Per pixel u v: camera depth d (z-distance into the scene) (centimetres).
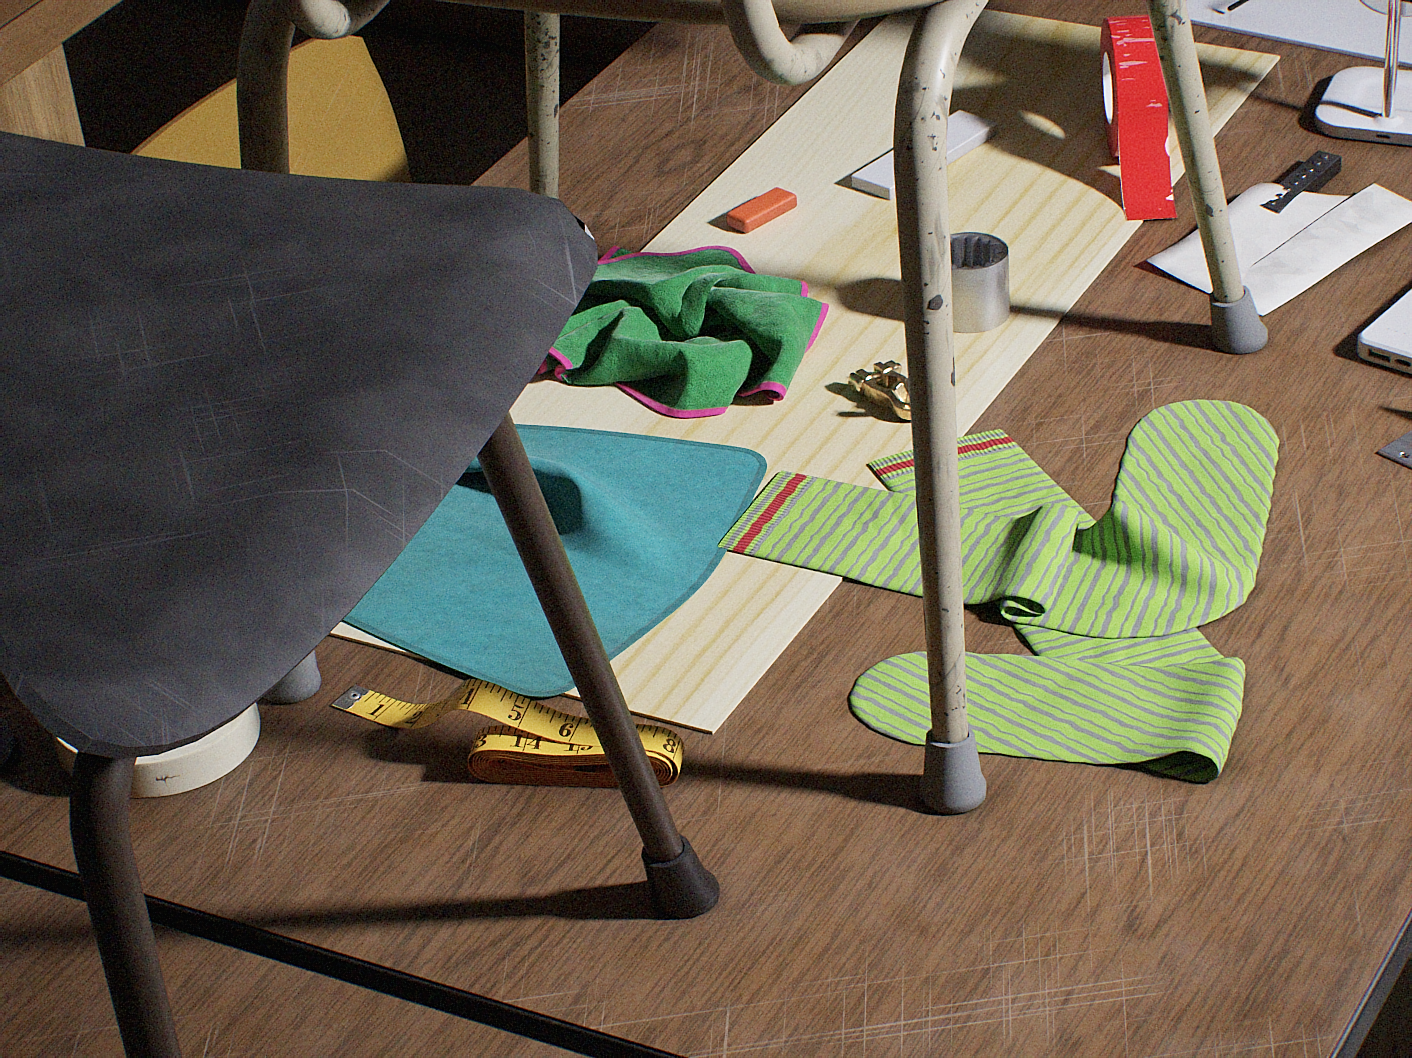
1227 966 148.3
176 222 130.4
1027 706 163.8
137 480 116.7
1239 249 197.4
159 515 114.7
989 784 159.6
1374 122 207.0
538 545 136.9
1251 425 182.5
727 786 160.7
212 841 159.9
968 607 171.1
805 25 141.6
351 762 164.1
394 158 233.5
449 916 154.4
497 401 119.8
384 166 232.8
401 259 125.8
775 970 150.0
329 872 157.5
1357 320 190.9
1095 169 206.5
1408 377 185.8
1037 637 168.2
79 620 109.8
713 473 181.9
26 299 127.1
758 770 161.5
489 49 380.8
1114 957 149.3
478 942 152.8
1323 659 165.7
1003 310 192.0
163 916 157.0
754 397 188.0
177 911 156.3
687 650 169.3
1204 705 161.4
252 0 150.2
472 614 172.8
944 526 150.4
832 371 189.7
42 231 130.7
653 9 140.4
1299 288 193.8
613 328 191.4
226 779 163.6
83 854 110.3
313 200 130.9
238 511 114.1
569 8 141.6
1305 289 193.6
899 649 168.6
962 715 156.1
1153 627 168.0
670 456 183.5
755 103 216.8
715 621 171.2
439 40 383.4
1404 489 177.1
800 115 214.6
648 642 170.1
